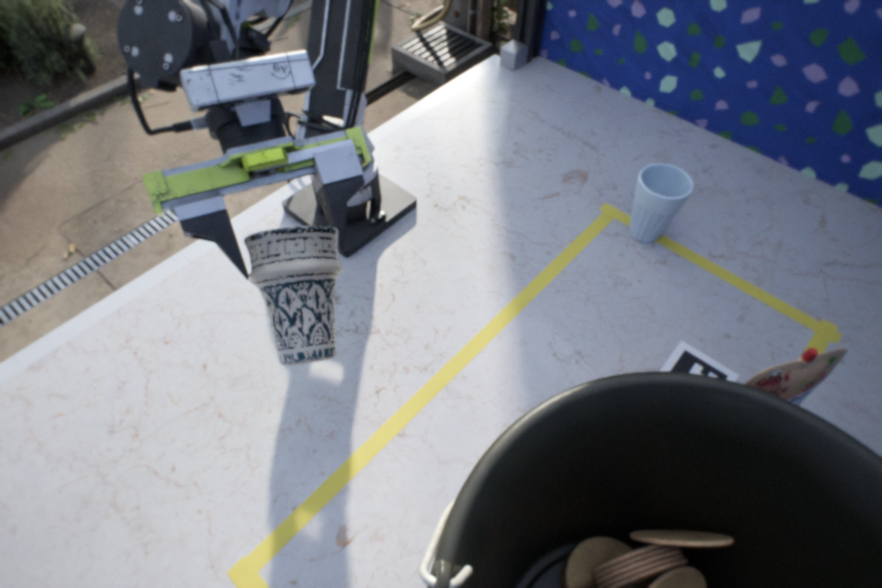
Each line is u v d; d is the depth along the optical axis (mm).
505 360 662
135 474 576
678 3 847
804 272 748
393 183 829
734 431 384
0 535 539
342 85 650
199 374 648
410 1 2827
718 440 394
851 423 616
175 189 447
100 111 2241
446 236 785
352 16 626
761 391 376
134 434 603
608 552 510
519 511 394
